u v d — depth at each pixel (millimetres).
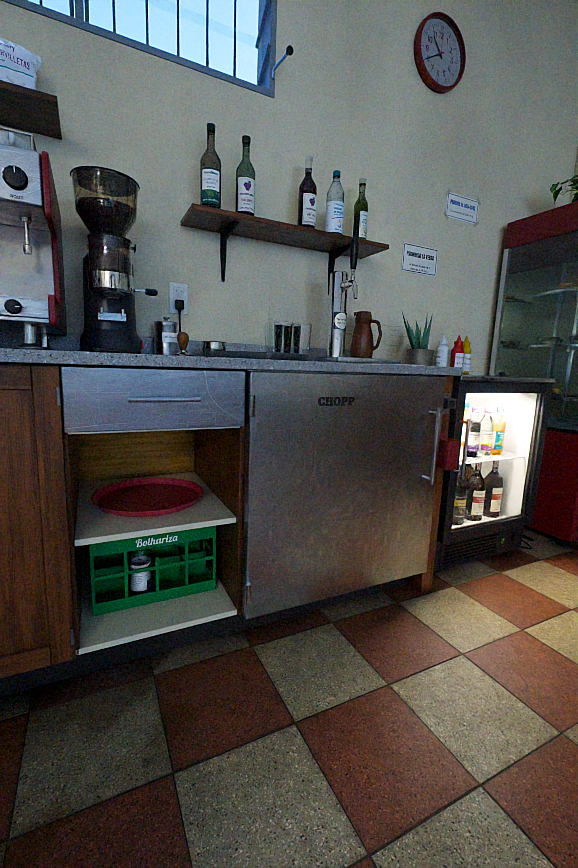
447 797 837
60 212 1361
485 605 1530
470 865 723
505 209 2275
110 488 1410
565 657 1265
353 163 1811
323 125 1720
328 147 1746
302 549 1273
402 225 1984
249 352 1188
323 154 1742
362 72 1759
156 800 811
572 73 2333
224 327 1674
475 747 950
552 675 1187
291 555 1258
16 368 881
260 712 1024
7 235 1056
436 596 1579
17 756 889
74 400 940
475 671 1191
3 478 911
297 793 834
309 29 1627
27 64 1164
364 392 1279
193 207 1359
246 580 1203
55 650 1015
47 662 1012
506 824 791
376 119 1826
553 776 889
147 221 1482
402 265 2021
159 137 1455
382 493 1384
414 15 1825
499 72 2095
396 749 938
